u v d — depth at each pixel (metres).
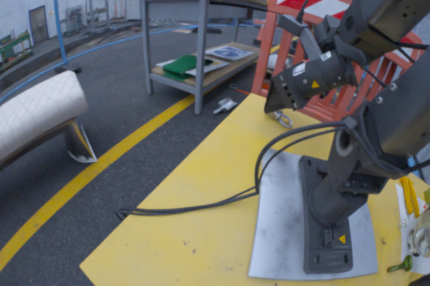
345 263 0.143
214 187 0.246
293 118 0.396
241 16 1.354
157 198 0.224
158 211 0.205
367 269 0.131
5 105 0.541
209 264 0.166
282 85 0.282
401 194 0.229
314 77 0.249
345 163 0.143
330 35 0.212
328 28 0.226
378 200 0.226
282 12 0.740
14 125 0.461
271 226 0.195
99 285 0.125
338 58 0.209
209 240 0.189
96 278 0.130
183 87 1.262
